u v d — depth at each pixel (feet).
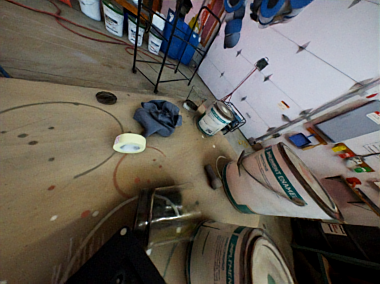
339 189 5.248
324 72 4.991
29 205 0.374
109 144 0.632
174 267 0.490
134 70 4.703
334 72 4.780
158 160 0.752
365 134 4.511
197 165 0.934
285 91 6.139
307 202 0.531
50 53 3.094
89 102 0.710
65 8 4.773
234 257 0.364
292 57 5.729
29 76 2.461
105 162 0.571
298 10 0.303
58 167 0.465
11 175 0.388
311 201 0.519
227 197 0.916
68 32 4.007
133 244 0.304
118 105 0.827
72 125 0.582
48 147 0.482
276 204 0.641
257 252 0.384
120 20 5.653
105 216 0.460
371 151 4.454
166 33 7.981
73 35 4.066
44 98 0.581
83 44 4.093
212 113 1.088
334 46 4.686
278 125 6.612
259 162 0.761
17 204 0.363
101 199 0.483
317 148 5.617
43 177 0.426
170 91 5.850
